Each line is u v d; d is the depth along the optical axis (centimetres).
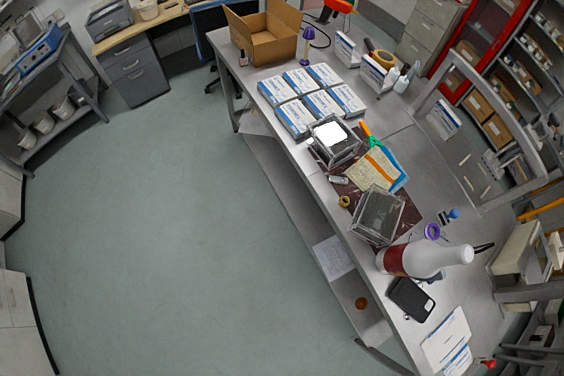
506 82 136.3
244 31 65.0
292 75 71.6
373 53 77.5
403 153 65.0
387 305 48.8
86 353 99.7
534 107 115.3
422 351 43.1
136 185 149.6
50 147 163.3
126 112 175.8
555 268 30.6
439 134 67.1
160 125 169.3
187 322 117.9
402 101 73.8
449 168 63.5
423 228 56.2
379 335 98.0
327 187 60.1
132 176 152.2
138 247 133.4
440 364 40.6
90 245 131.2
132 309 117.8
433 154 65.6
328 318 121.3
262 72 76.1
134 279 125.4
